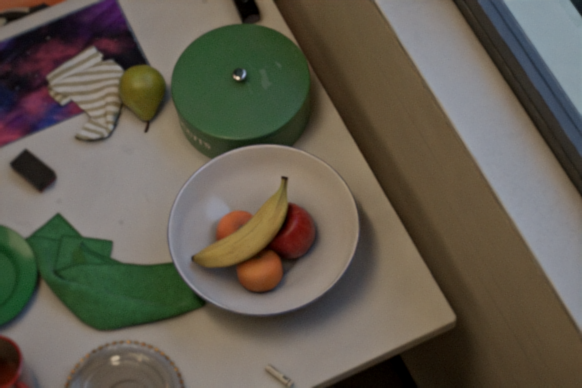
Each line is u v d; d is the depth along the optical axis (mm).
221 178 2042
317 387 1948
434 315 1992
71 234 2055
